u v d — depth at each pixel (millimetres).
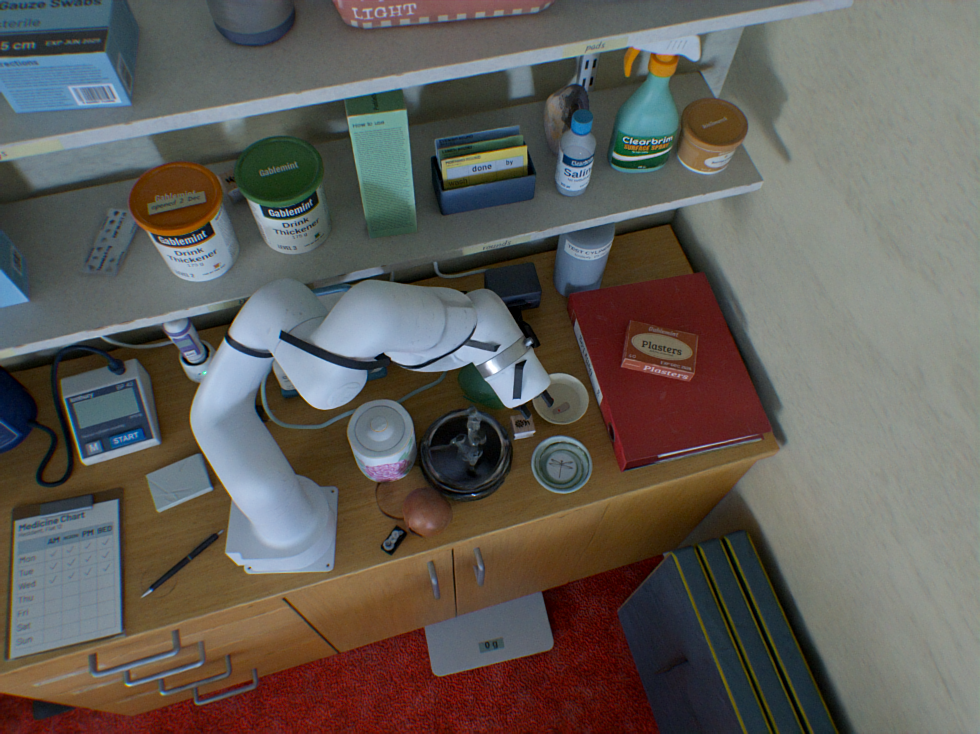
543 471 1271
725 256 1388
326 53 754
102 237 996
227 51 749
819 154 1062
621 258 1486
